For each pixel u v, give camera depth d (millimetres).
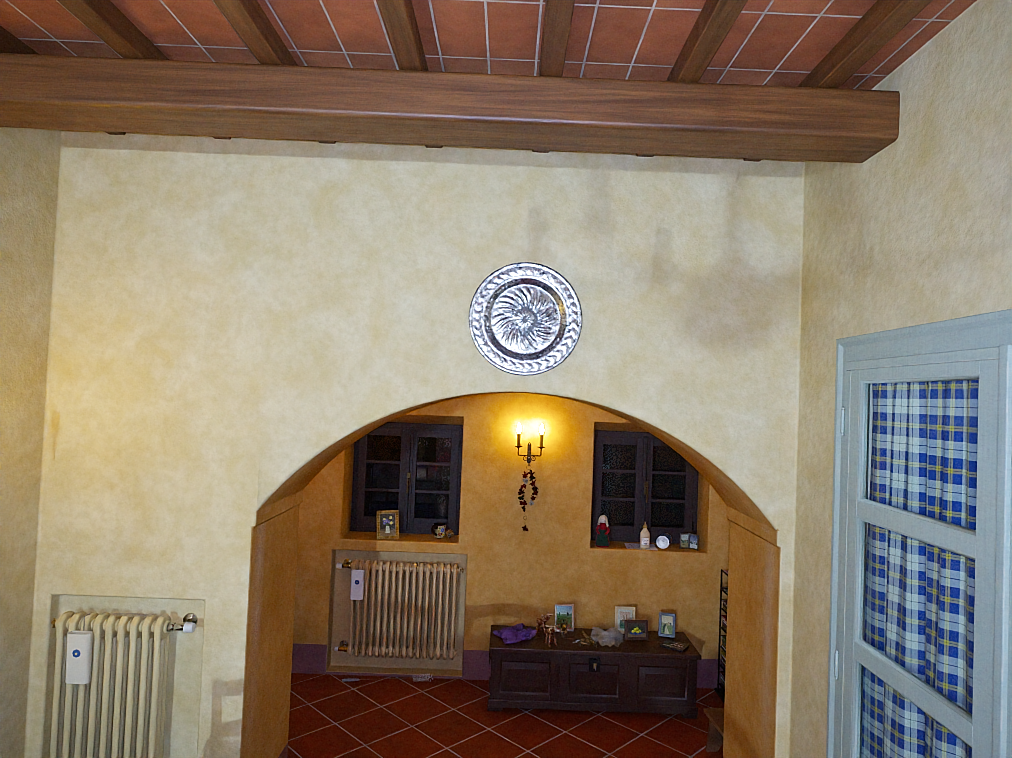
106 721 2494
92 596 2623
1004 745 1439
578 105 1982
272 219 2611
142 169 2613
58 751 2515
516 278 2585
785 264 2621
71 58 1977
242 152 2618
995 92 1591
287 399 2591
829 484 2328
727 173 2630
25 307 2452
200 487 2579
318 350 2598
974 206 1648
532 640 4036
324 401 2592
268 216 2611
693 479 4624
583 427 4395
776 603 2604
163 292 2600
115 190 2610
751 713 2814
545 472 4384
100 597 2623
